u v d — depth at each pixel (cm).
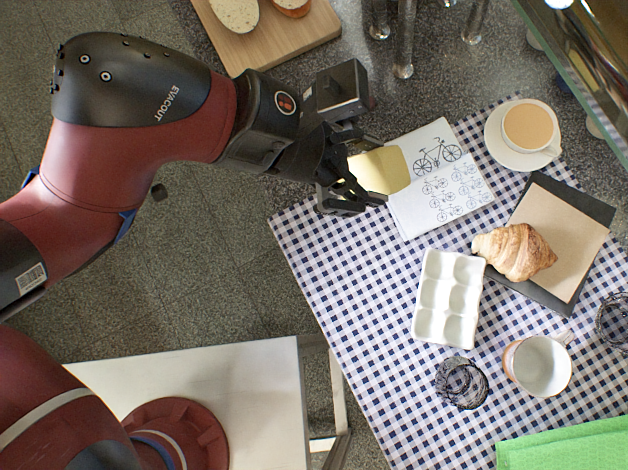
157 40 191.9
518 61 92.0
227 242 173.3
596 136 88.0
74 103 33.8
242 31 87.9
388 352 80.1
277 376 78.6
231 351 79.5
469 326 78.7
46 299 169.2
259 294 169.1
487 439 77.0
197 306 168.3
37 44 191.8
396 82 91.2
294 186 86.7
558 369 73.3
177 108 36.5
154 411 76.6
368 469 156.2
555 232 83.3
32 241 34.9
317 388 161.9
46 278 35.2
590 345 80.1
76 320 167.5
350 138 53.7
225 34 91.5
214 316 167.5
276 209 85.8
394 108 90.0
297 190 86.6
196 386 78.3
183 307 168.2
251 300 168.6
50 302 168.9
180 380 78.5
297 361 79.1
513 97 90.2
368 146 58.3
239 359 79.2
